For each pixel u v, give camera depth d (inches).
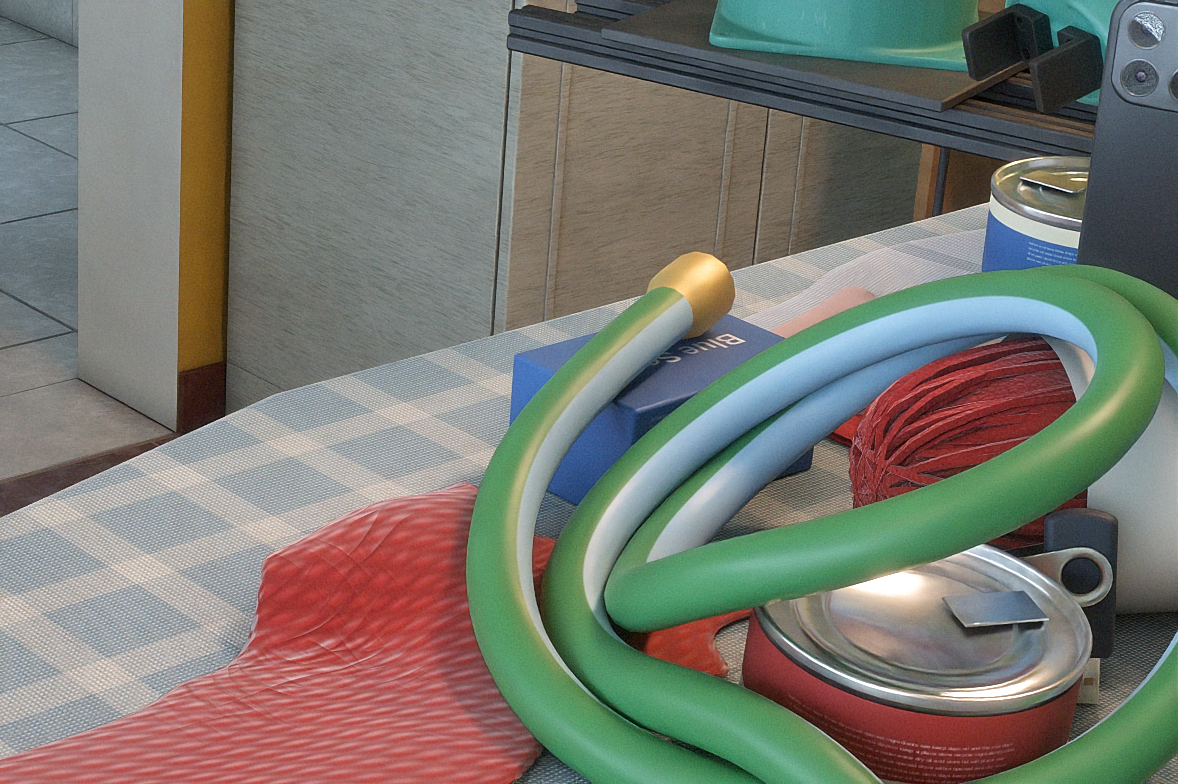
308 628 27.44
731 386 30.16
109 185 118.36
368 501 31.22
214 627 27.96
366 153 108.24
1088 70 35.24
